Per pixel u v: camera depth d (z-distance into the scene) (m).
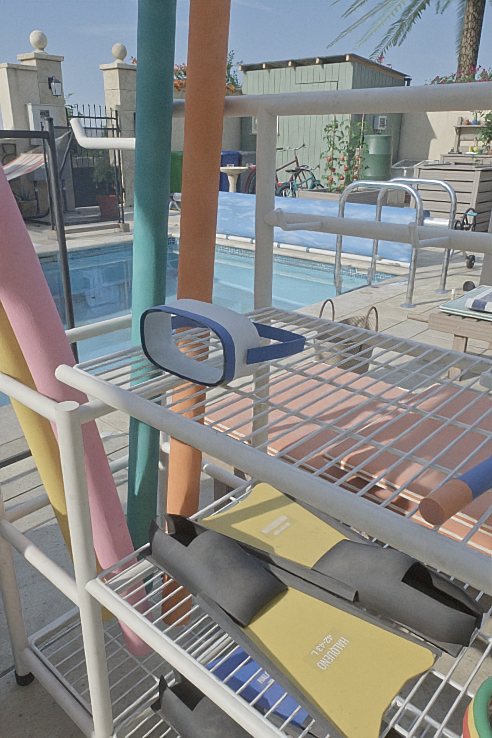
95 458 0.885
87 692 1.181
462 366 0.776
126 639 1.096
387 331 3.450
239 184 10.852
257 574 0.810
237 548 0.837
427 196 6.436
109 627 1.211
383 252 5.283
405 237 0.779
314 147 10.140
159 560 0.863
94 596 0.829
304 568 0.842
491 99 0.660
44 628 1.216
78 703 1.061
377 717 0.636
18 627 1.142
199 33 0.852
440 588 0.809
